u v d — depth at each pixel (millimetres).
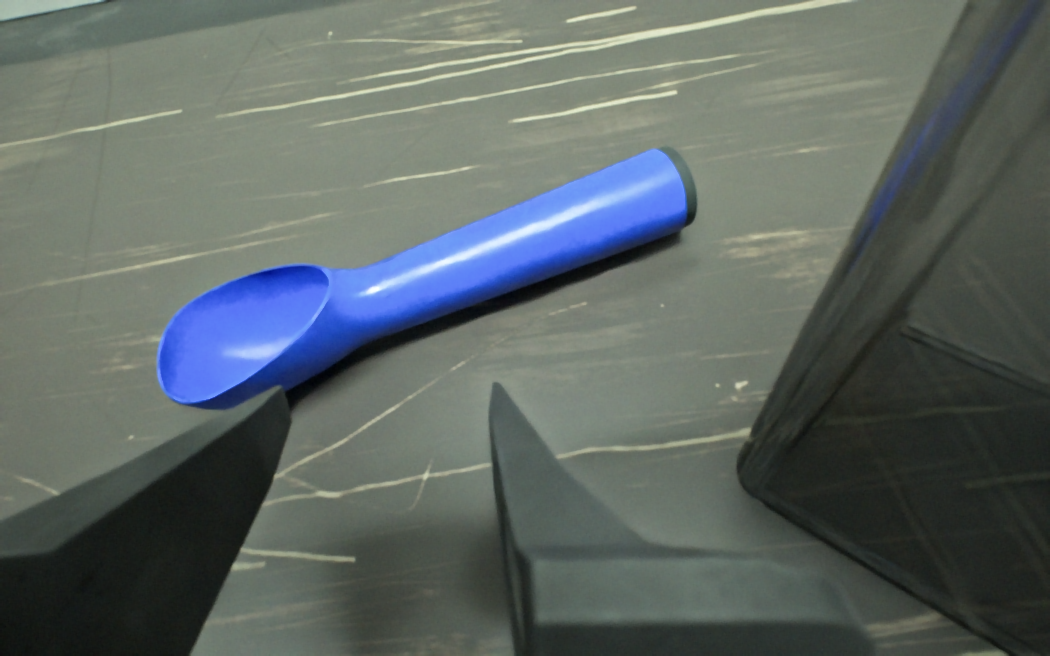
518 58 297
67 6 410
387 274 186
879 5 281
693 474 165
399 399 192
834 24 277
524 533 72
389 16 340
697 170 234
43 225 271
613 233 193
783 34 278
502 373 193
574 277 211
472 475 174
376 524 169
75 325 232
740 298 197
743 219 216
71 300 240
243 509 109
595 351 192
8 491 192
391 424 187
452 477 174
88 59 360
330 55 324
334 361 191
